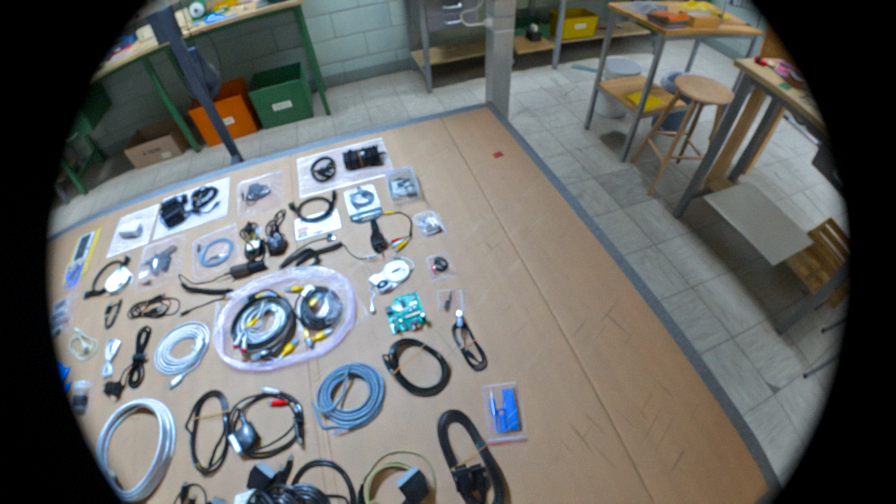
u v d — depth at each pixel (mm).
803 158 2246
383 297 826
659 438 600
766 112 1490
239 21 2115
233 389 705
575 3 3262
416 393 677
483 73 3158
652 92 2126
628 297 786
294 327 790
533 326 757
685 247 1794
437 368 713
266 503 543
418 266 877
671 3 1896
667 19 1569
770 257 1487
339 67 3085
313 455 621
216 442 638
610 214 1970
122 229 1000
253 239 938
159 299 854
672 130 2380
